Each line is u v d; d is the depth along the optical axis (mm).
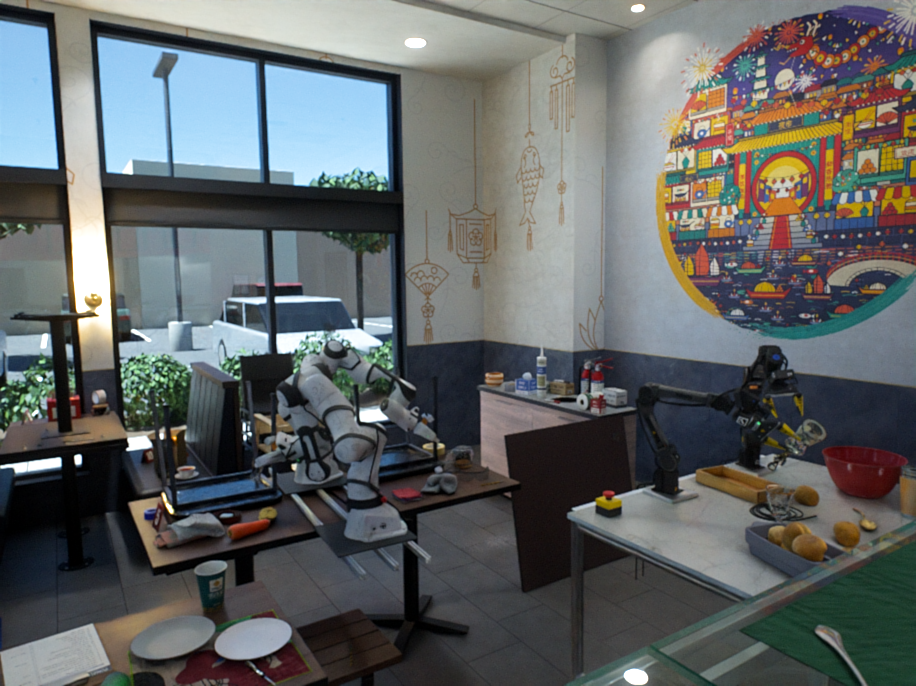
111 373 4625
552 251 5433
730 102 4321
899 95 3470
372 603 3338
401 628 3011
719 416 4549
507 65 5648
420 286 5954
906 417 3539
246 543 2270
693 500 2447
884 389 3624
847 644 672
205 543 2274
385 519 2263
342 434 2178
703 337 4630
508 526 4339
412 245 5873
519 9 4581
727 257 4421
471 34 4912
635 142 5038
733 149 4326
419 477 3005
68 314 3752
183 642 1718
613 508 2288
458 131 6036
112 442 3665
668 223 4822
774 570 1865
